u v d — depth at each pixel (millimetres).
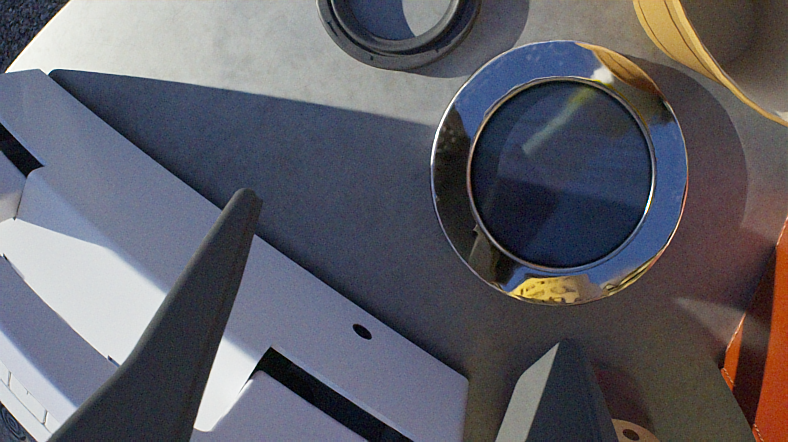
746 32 169
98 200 173
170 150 222
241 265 58
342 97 206
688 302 201
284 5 202
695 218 194
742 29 169
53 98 207
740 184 187
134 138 224
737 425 208
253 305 178
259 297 184
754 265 192
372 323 213
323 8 193
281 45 205
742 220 190
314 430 156
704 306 200
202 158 221
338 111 207
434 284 216
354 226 216
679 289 200
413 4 194
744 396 171
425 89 200
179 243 182
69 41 220
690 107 185
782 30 145
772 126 179
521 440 80
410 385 191
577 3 184
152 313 161
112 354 168
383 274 219
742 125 182
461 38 188
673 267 199
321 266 222
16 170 166
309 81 207
